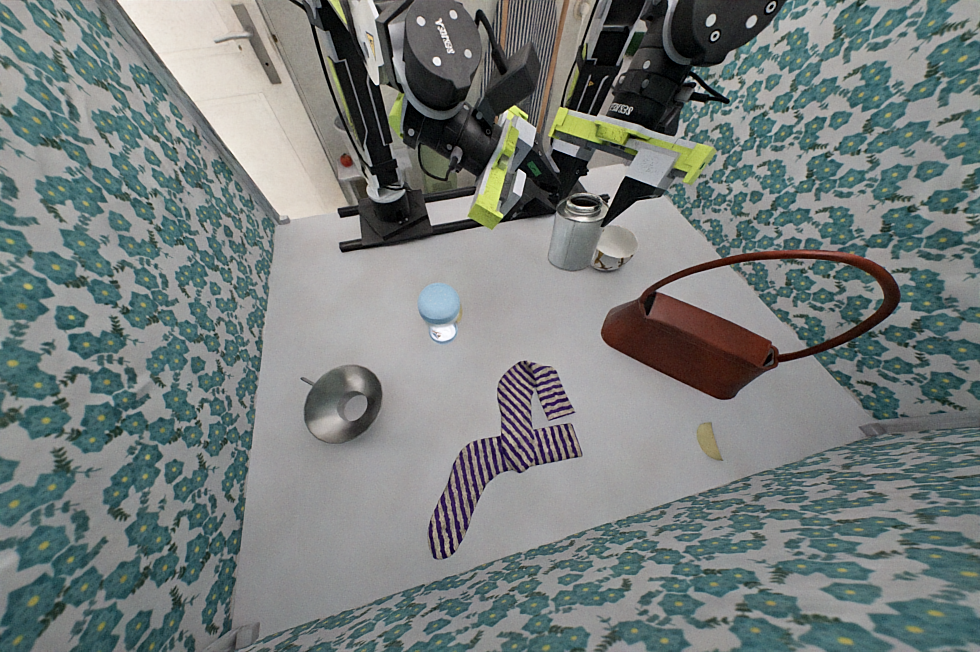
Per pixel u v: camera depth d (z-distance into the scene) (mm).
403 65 236
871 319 321
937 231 399
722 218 670
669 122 314
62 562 241
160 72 462
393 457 477
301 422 506
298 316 616
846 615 164
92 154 339
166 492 335
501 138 283
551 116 1648
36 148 287
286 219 745
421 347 577
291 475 465
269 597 391
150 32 886
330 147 1462
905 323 444
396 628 296
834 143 474
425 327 600
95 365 295
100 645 252
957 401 414
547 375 521
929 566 182
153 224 398
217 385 444
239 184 630
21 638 212
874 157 437
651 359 541
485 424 503
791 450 479
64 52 334
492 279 663
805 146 508
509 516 435
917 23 379
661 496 447
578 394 528
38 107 297
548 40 1298
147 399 338
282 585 397
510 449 467
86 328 295
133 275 355
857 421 501
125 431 308
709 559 259
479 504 443
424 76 212
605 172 863
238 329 521
